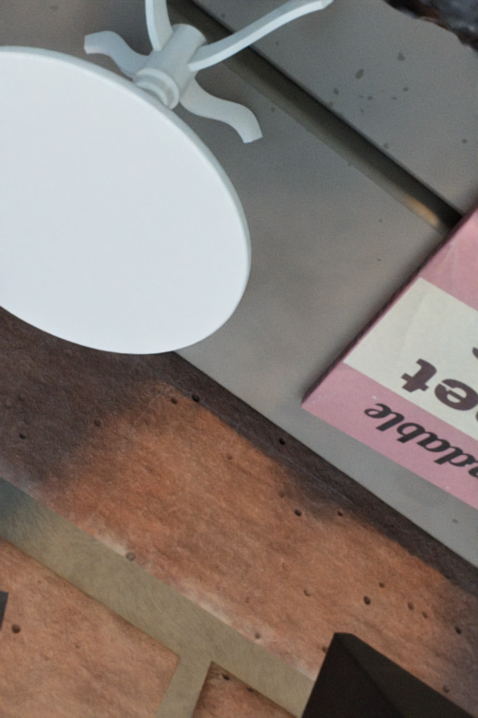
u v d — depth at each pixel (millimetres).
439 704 83
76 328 206
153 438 313
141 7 232
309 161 245
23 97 171
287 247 265
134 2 232
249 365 299
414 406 282
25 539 283
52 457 295
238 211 173
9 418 293
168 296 192
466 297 251
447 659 331
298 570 318
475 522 313
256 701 294
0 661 266
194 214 176
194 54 213
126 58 223
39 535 285
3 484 286
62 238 190
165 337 199
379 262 258
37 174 182
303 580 317
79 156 176
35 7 241
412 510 320
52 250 193
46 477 291
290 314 280
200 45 215
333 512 333
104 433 306
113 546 294
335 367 282
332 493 336
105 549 293
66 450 298
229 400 331
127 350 206
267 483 325
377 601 327
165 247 183
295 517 325
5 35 249
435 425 284
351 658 90
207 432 323
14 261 199
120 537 295
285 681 303
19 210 189
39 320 208
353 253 259
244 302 283
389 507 344
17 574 277
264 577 311
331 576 323
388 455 299
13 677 266
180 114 248
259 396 307
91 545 291
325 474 337
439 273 249
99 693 275
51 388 303
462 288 250
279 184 252
